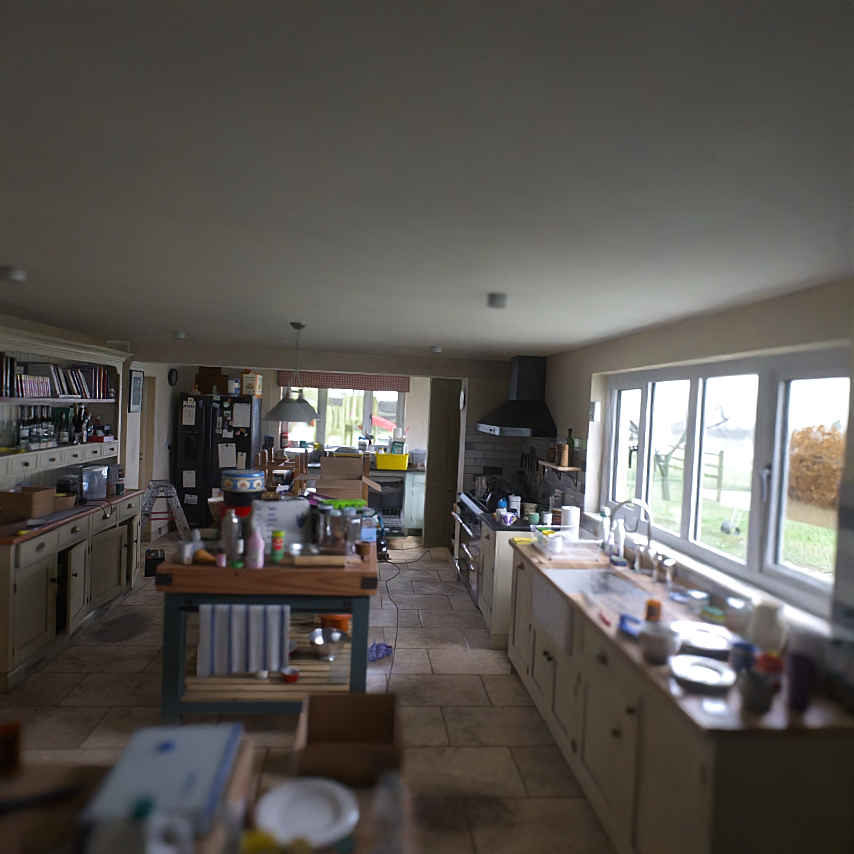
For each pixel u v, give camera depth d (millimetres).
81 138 1158
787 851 1678
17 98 1009
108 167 1302
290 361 5804
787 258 1778
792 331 2232
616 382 4083
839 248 1653
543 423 4985
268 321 3770
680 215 1444
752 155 1099
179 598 2991
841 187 1228
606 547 3567
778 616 2078
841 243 1606
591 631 2551
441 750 3029
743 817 1662
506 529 4296
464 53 824
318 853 1516
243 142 1144
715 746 1646
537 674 3314
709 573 2729
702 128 1006
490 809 2598
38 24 801
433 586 5789
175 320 3932
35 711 3216
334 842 1416
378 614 4948
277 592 3003
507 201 1403
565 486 4675
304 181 1334
